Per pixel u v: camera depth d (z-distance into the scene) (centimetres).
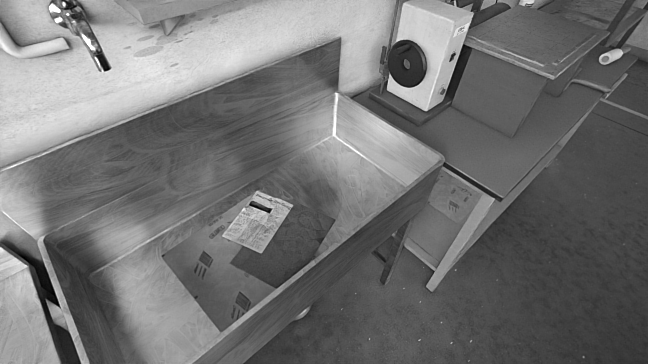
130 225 92.6
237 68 90.4
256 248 99.2
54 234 78.8
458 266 169.0
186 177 96.4
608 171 218.4
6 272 75.4
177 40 75.2
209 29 78.8
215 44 82.0
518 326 149.2
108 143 75.0
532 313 153.3
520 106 109.6
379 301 155.7
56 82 64.3
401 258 171.4
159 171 88.8
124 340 81.4
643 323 151.2
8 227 73.8
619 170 219.3
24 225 72.8
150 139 81.5
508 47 108.1
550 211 194.5
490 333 146.9
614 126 251.9
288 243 100.7
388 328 147.4
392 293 158.5
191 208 105.2
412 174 112.0
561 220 190.2
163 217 99.3
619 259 173.6
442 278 150.8
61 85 65.1
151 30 70.4
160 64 75.8
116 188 82.9
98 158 75.4
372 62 131.4
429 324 149.0
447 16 99.8
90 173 76.1
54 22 58.9
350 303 154.8
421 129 119.9
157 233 101.4
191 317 85.5
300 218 107.3
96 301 86.2
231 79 88.0
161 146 84.7
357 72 128.5
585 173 216.7
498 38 112.5
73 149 70.6
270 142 112.7
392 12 121.8
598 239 181.9
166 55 75.5
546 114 127.8
